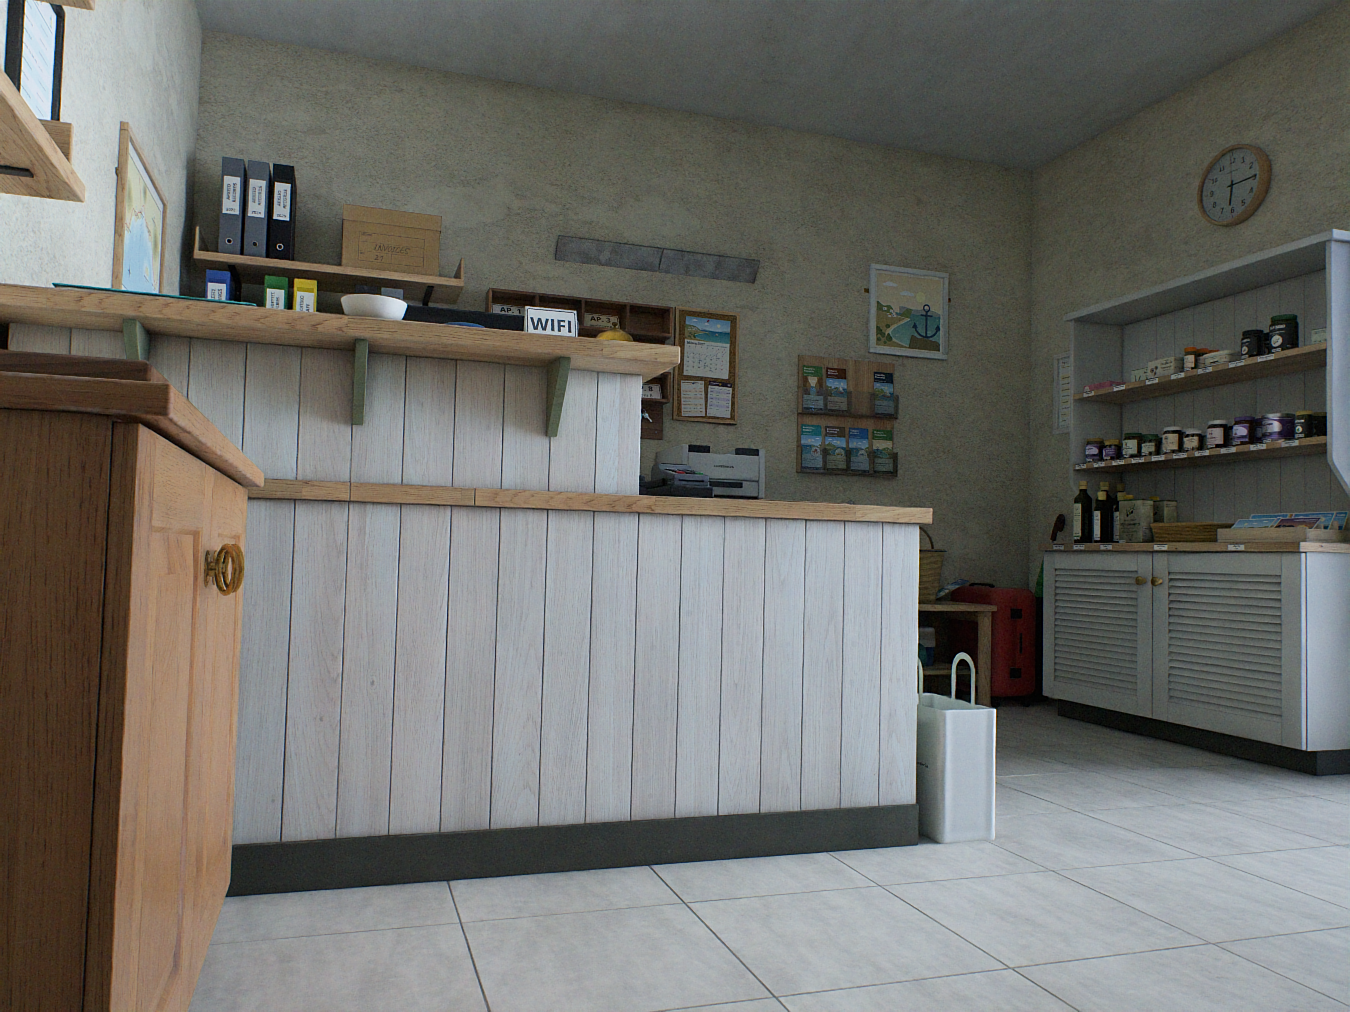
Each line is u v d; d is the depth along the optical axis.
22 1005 0.697
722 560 2.117
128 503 0.731
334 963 1.516
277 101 3.922
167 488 0.862
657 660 2.064
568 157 4.280
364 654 1.886
